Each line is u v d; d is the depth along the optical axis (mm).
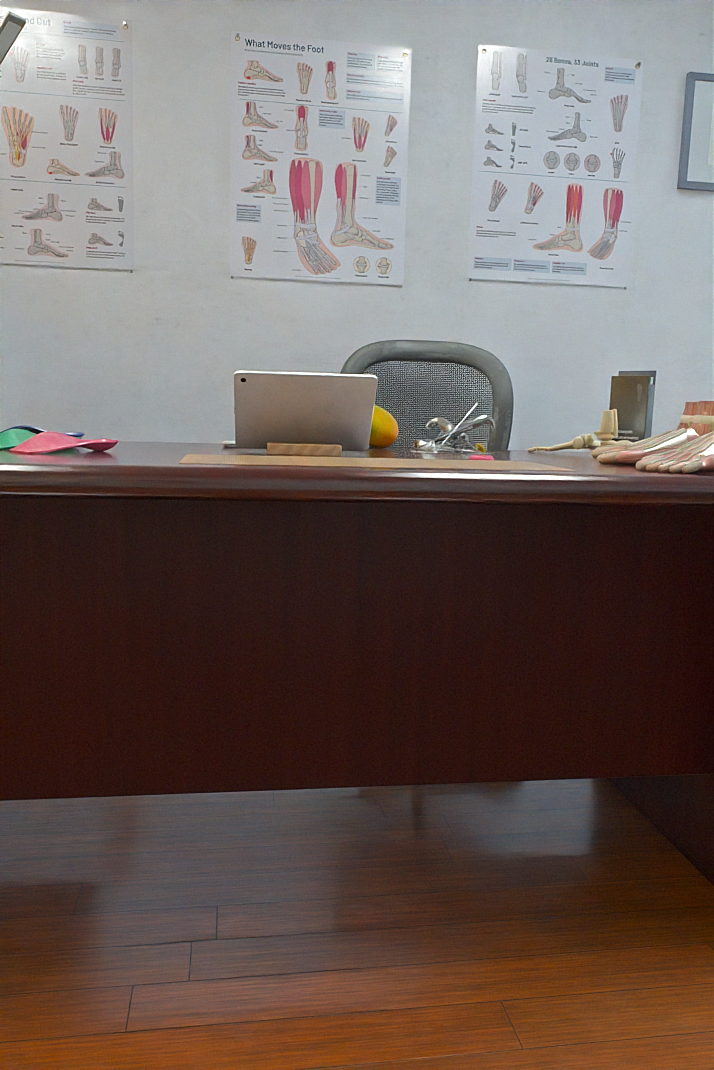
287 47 2324
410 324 2495
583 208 2517
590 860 1617
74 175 2290
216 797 1831
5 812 1737
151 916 1399
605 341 2595
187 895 1462
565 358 2583
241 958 1300
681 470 1252
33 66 2235
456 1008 1205
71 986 1226
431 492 1133
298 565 1345
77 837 1646
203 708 1358
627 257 2560
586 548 1412
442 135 2426
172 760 1364
